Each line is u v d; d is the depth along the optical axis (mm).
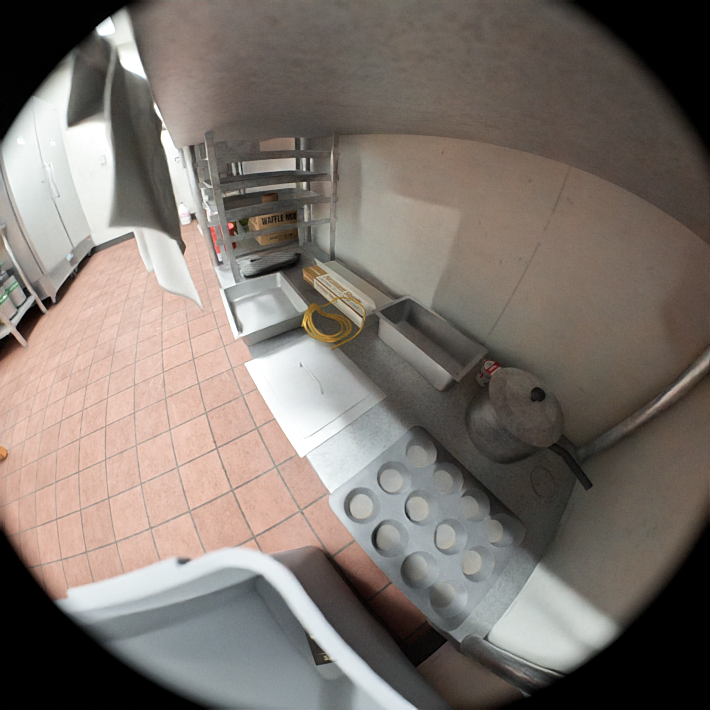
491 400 419
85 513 329
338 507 347
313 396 547
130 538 343
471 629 187
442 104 213
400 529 335
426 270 760
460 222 580
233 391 774
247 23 56
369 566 419
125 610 62
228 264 1052
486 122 241
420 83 157
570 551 227
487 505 349
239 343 953
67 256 1204
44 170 677
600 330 368
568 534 272
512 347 593
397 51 98
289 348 662
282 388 555
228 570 111
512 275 520
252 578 346
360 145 733
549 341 491
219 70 112
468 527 317
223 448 615
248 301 822
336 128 572
